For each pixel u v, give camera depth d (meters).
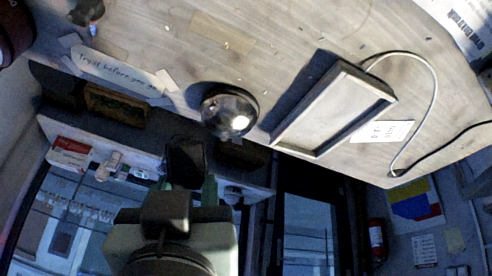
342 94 0.252
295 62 0.240
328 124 0.301
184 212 0.135
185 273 0.105
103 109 1.483
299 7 0.187
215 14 0.200
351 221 2.154
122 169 1.314
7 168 0.983
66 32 0.218
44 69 0.904
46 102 1.301
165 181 0.232
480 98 0.236
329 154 0.398
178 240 0.136
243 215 1.741
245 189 1.493
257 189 1.472
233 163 1.741
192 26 0.213
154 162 1.271
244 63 0.248
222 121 0.270
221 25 0.210
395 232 1.790
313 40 0.214
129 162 1.316
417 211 1.659
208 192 0.213
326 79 0.238
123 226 0.144
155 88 0.293
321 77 0.253
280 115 0.319
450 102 0.254
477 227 1.150
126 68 0.265
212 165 1.731
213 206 0.176
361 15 0.184
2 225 0.831
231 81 0.273
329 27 0.199
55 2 0.183
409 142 0.337
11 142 1.023
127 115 1.548
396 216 1.839
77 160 1.105
